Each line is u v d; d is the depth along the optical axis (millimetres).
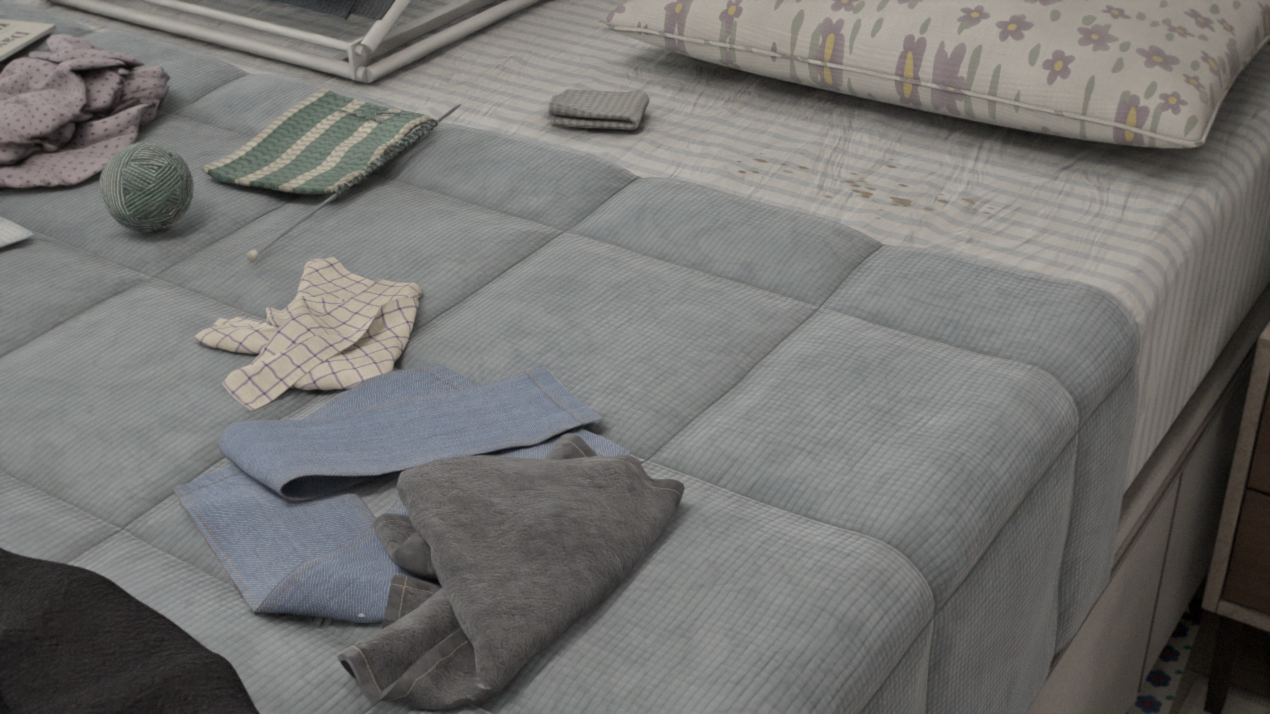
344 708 986
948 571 1114
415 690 973
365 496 1155
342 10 1868
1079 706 1630
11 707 965
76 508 1171
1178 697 2043
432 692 979
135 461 1208
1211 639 2134
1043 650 1375
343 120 1695
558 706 981
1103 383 1319
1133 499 1586
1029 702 1369
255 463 1147
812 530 1122
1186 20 1669
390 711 983
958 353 1324
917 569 1101
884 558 1091
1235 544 1861
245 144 1704
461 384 1291
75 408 1264
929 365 1299
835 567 1073
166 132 1722
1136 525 1621
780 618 1031
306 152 1637
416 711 980
